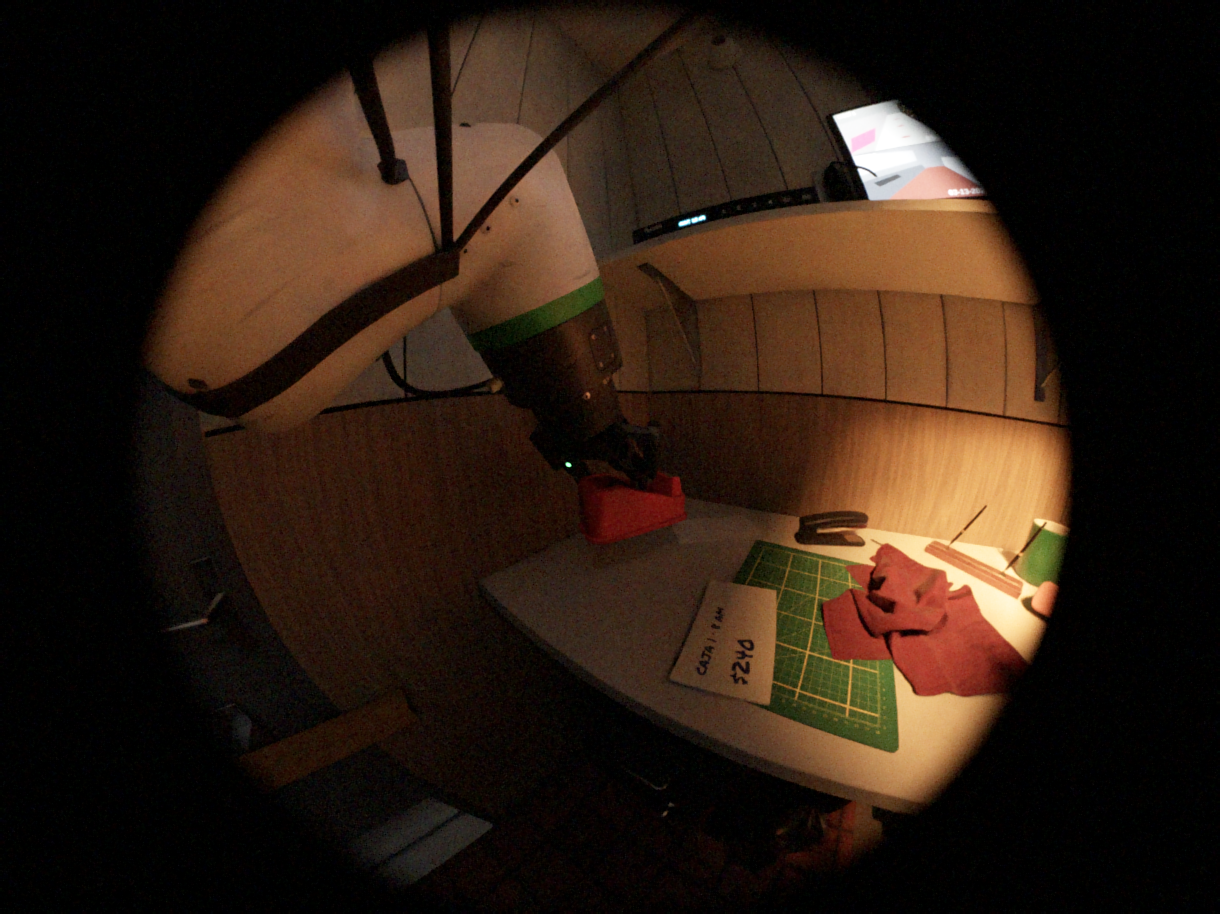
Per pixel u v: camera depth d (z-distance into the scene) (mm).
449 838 236
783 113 187
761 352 458
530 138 67
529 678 434
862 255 190
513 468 381
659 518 305
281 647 124
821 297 340
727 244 273
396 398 247
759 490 522
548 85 220
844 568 270
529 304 121
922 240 104
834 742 81
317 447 177
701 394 571
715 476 587
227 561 93
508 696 392
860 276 240
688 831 296
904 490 299
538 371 154
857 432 358
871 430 336
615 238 486
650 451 235
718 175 364
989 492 160
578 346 150
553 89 232
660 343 607
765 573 309
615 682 187
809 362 397
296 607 149
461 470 318
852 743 73
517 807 389
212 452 85
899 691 87
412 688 249
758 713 130
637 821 352
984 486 168
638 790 427
